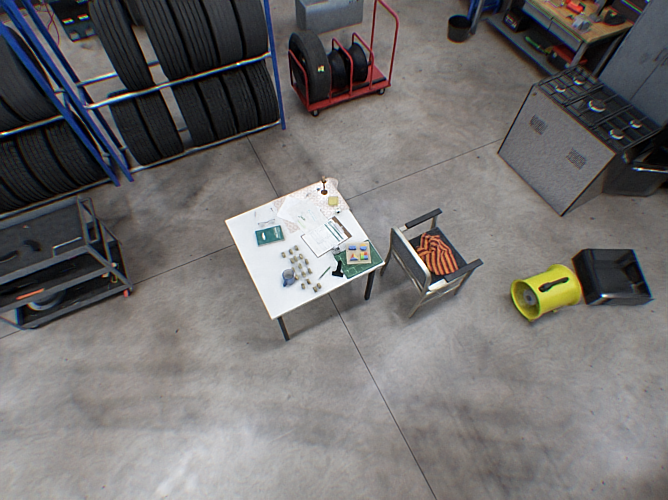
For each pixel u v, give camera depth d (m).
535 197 4.062
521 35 5.142
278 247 2.864
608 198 4.075
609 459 2.860
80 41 5.272
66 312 3.214
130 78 3.098
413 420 2.981
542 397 3.076
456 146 4.398
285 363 3.178
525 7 4.519
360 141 4.408
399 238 2.840
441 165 4.254
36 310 3.212
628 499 2.731
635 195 4.039
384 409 3.017
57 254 2.748
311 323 3.349
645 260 3.711
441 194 4.058
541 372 3.173
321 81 4.047
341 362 3.190
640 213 3.986
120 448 2.845
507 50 5.313
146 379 3.093
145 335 3.270
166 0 3.197
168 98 4.715
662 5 3.458
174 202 3.951
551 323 3.383
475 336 3.316
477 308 3.441
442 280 2.856
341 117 4.595
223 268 3.593
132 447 2.850
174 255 3.651
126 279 3.258
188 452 2.843
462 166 4.253
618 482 2.785
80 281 2.987
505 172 4.222
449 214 3.934
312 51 3.894
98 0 2.953
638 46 3.781
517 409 3.029
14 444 2.837
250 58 3.618
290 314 3.385
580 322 3.391
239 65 3.609
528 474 2.807
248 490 2.733
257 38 3.321
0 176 3.332
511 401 3.059
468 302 3.468
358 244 2.863
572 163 3.538
